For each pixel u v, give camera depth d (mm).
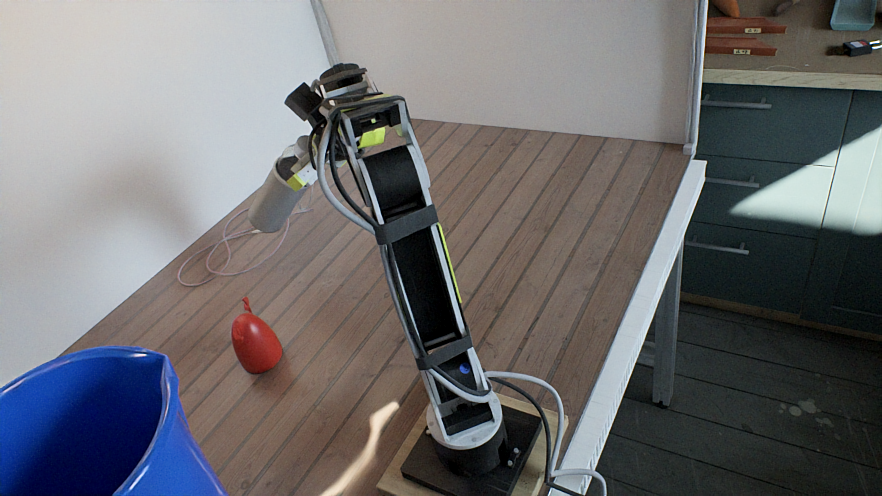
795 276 1766
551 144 1422
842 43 1453
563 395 883
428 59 1511
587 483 817
